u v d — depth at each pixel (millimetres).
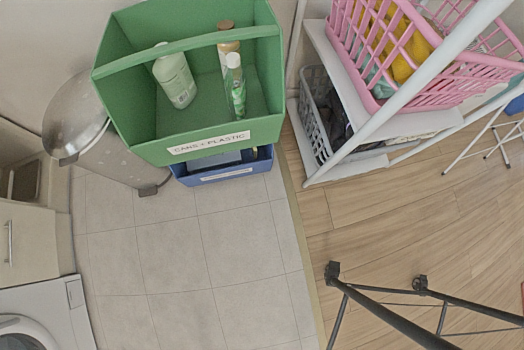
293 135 893
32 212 510
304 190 828
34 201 620
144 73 505
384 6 218
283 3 444
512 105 930
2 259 345
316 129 648
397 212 804
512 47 578
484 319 624
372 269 738
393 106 242
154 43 448
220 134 438
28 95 428
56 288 526
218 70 620
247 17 446
